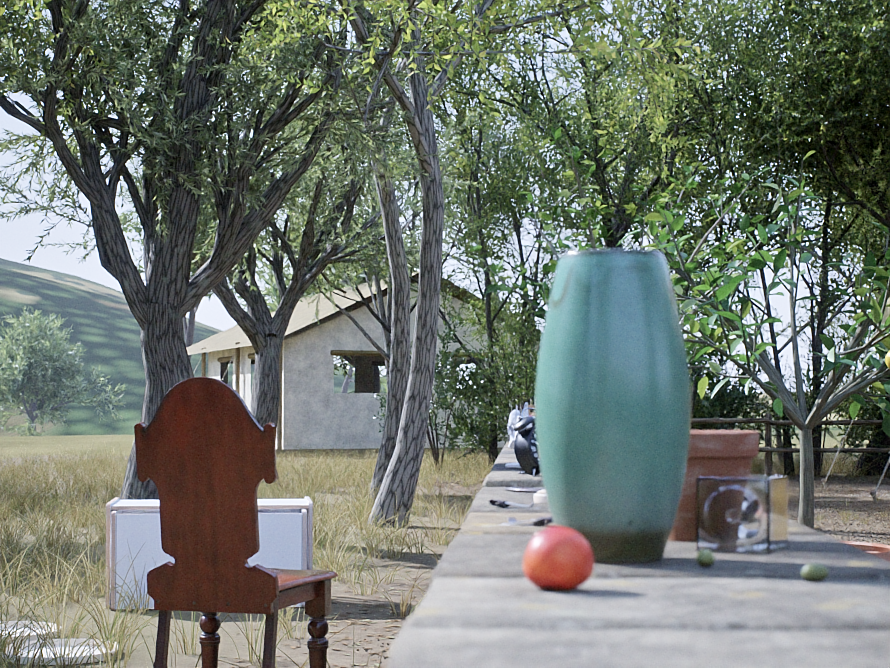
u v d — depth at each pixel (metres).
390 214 13.583
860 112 18.989
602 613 1.098
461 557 1.514
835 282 19.985
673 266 4.789
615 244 21.819
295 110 10.044
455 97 22.189
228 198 10.687
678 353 1.467
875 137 19.325
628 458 1.432
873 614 1.090
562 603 1.157
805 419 4.639
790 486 17.272
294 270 16.932
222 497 3.696
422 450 11.397
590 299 1.455
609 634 0.995
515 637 0.983
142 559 6.611
